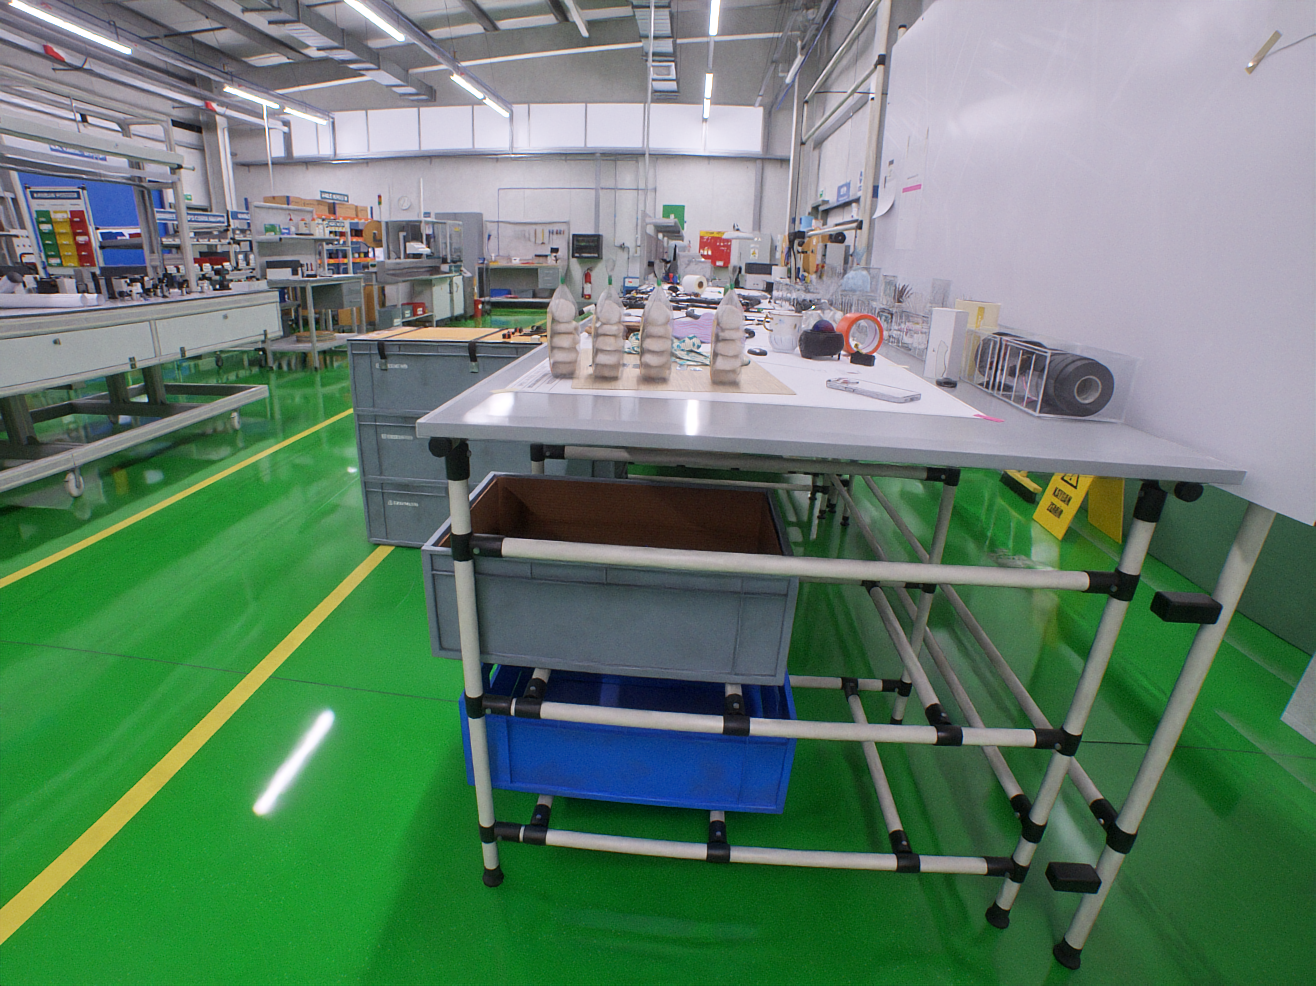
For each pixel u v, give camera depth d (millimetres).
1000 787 1429
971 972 1026
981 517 3062
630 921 1125
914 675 1125
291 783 1399
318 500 3050
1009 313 1387
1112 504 2794
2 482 2624
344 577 2341
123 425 4300
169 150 3904
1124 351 984
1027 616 2175
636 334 1388
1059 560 2611
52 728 1508
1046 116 1229
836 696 1769
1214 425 796
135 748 1462
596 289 13754
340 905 1124
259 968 1005
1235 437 763
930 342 1250
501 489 1411
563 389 1015
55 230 6087
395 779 1436
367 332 8213
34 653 1794
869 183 2572
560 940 1085
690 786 1174
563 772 1193
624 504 1394
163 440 3961
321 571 2377
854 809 1381
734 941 1088
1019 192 1340
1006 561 2596
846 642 2027
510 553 935
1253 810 1358
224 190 12721
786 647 1042
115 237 6955
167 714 1583
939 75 1812
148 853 1197
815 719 1677
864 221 2630
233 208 13039
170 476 3316
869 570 888
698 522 1391
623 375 1134
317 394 5296
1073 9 1146
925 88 1930
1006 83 1399
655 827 1338
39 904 1092
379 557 2505
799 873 1225
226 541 2585
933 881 1198
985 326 1300
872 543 2139
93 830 1239
